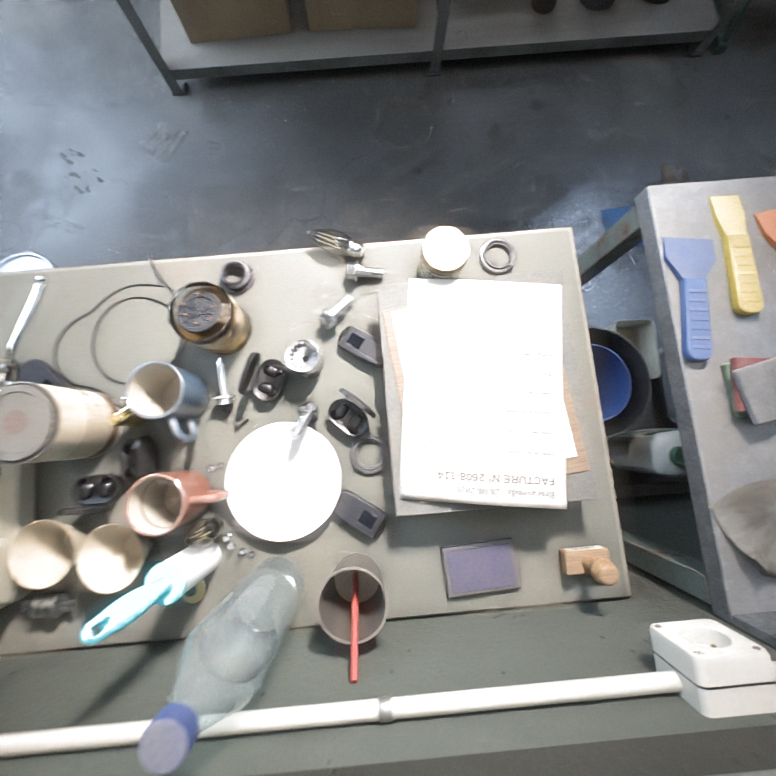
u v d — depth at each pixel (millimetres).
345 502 558
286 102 1518
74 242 1436
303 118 1508
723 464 494
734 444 497
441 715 365
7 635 548
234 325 539
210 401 594
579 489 525
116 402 594
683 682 358
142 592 411
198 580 501
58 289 619
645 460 1142
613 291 1413
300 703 399
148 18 1570
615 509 576
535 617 533
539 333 551
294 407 593
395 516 571
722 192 546
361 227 1446
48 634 548
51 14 1572
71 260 1426
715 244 535
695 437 501
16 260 1224
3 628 549
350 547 565
